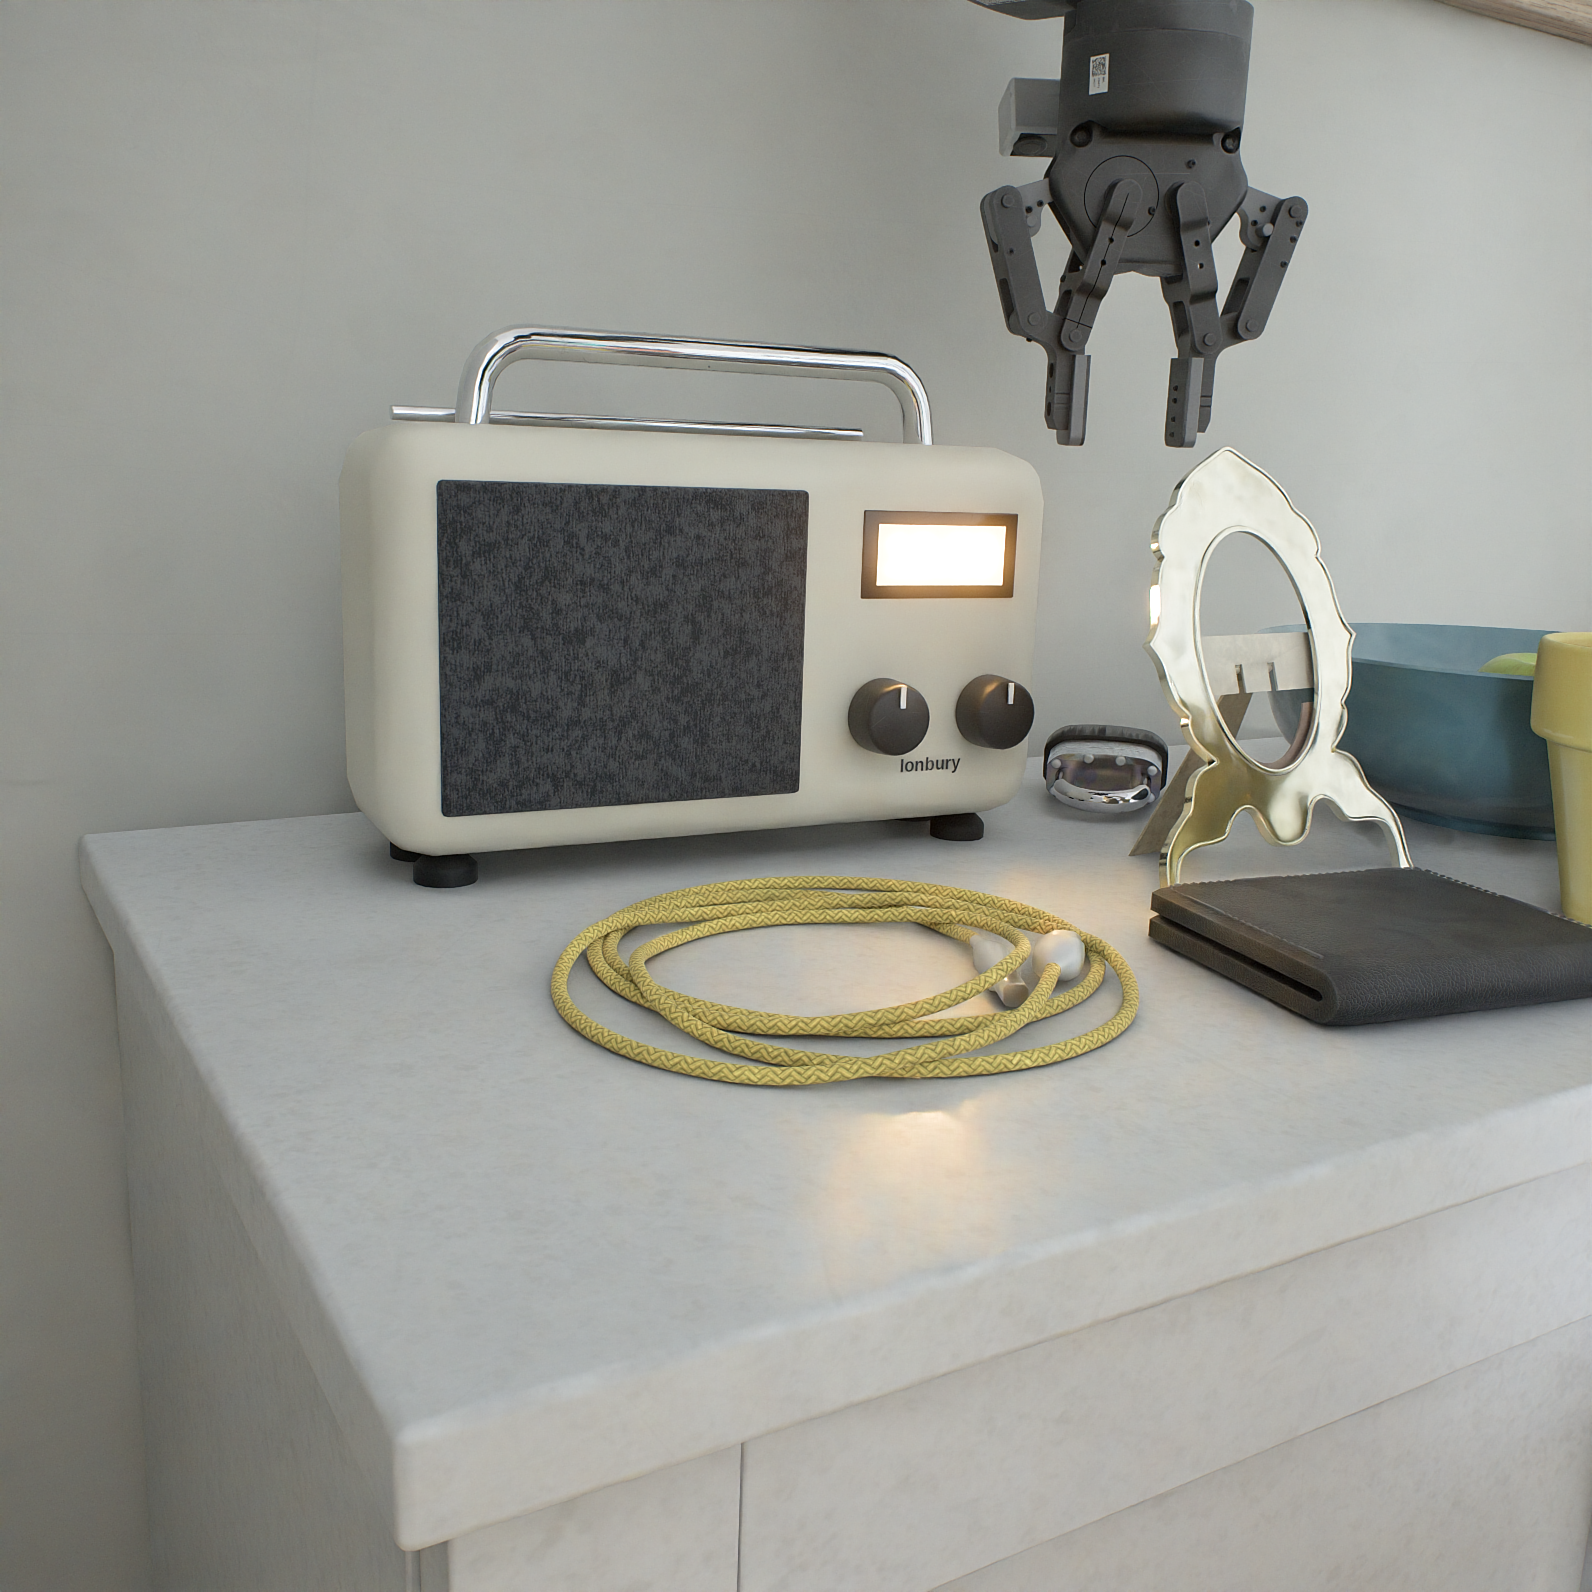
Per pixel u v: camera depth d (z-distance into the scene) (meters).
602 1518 0.265
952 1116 0.349
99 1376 0.641
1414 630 0.802
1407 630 0.802
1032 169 0.761
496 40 0.617
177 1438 0.539
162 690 0.601
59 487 0.569
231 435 0.596
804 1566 0.291
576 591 0.505
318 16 0.582
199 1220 0.452
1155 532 0.541
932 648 0.574
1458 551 0.985
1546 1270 0.407
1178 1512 0.359
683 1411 0.254
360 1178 0.309
